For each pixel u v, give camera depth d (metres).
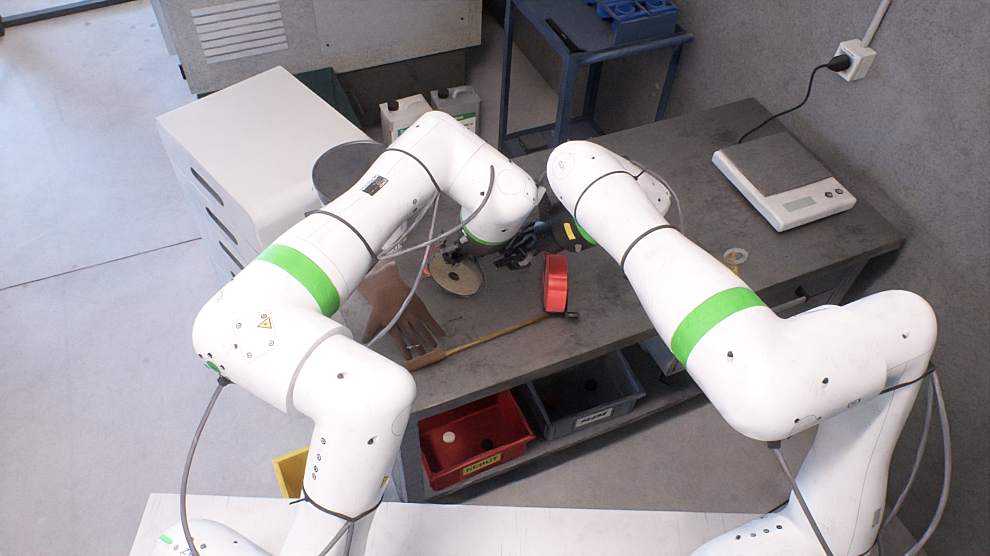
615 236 0.957
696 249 0.892
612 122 2.981
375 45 2.816
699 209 1.705
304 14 2.601
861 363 0.770
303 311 0.841
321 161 1.474
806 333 0.781
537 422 2.013
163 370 2.341
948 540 1.939
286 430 2.217
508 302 1.502
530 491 2.116
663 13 2.174
